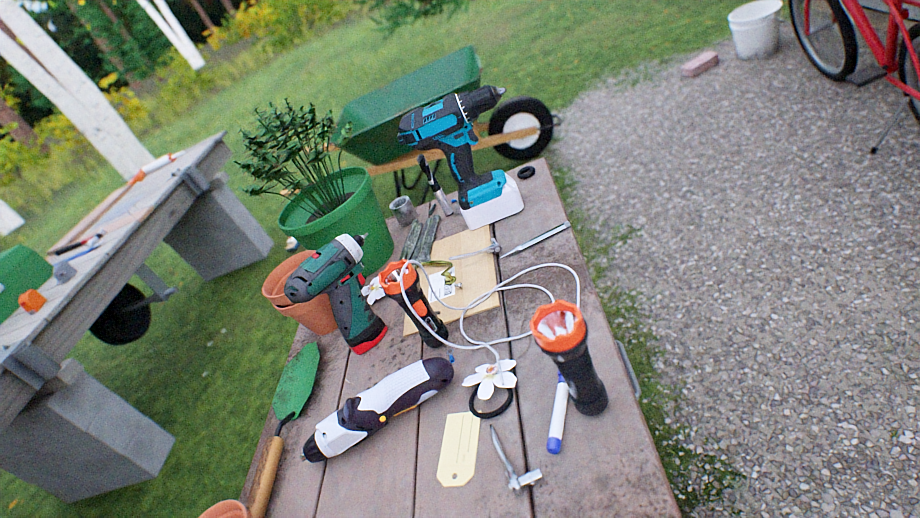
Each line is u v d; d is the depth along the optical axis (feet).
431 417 2.166
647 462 1.642
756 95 8.050
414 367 2.165
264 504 2.113
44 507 7.611
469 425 2.042
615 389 1.896
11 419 5.564
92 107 18.354
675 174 7.362
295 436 2.428
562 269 2.538
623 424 1.776
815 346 4.557
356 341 2.638
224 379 8.226
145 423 7.157
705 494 4.007
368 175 3.165
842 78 7.108
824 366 4.389
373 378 2.512
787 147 6.784
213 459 6.830
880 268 4.873
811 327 4.710
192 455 7.082
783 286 5.171
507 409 2.033
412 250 3.187
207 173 10.235
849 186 5.816
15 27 16.584
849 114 6.768
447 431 2.065
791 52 8.604
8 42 16.485
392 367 2.516
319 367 2.765
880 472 3.653
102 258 7.212
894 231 5.118
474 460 1.909
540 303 2.421
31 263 7.361
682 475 4.197
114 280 7.375
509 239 2.939
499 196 3.028
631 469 1.646
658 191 7.225
